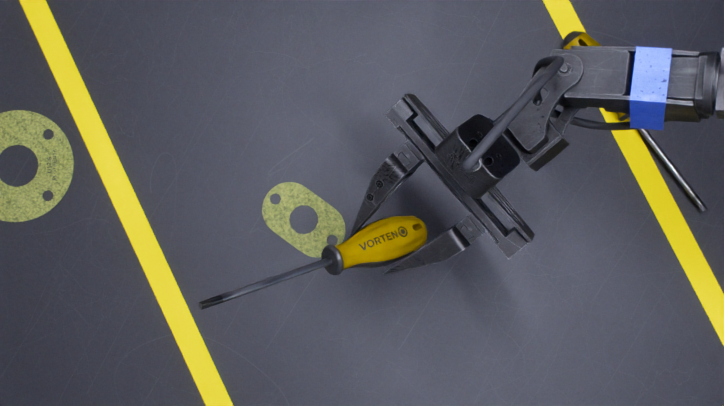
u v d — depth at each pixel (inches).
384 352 36.87
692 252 37.20
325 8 38.25
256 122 37.80
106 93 37.94
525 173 37.55
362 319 37.00
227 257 37.26
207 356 36.87
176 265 37.24
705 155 37.59
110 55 38.09
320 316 37.01
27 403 36.72
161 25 38.21
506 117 23.34
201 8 38.27
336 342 36.91
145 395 36.73
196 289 37.14
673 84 26.37
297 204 37.42
